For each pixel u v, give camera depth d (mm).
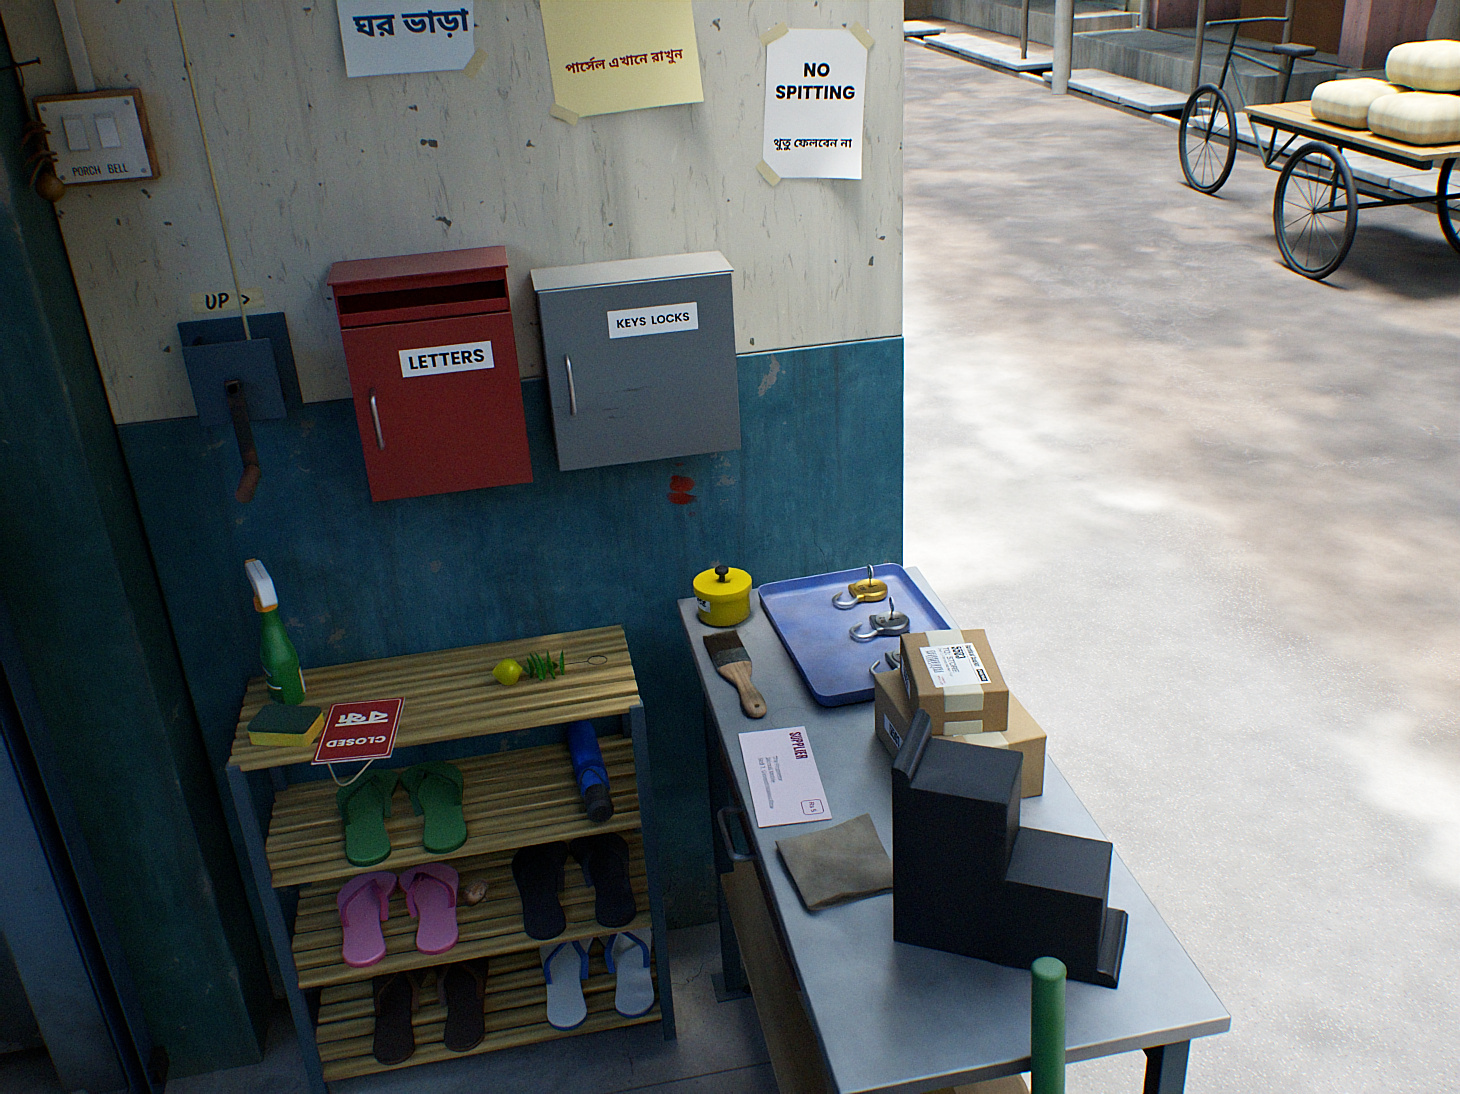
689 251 2040
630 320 1935
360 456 2078
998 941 1384
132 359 1952
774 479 2231
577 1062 2330
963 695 1587
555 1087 2284
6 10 1733
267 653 2066
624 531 2219
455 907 2293
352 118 1868
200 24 1782
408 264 1906
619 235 2009
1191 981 1363
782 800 1661
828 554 2312
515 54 1872
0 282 1732
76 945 2186
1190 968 1379
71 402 1819
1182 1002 1339
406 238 1952
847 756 1740
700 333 1964
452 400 1957
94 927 2099
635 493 2193
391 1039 2301
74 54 1756
